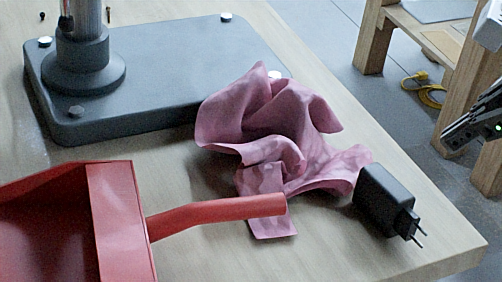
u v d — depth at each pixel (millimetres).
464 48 2158
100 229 658
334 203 809
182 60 942
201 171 825
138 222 670
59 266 690
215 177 820
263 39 1073
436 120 2515
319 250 750
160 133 871
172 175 814
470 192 2231
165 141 860
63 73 857
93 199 687
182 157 841
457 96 2229
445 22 2462
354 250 755
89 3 812
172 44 970
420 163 2316
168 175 814
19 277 675
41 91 855
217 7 1134
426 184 853
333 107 956
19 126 851
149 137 863
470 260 791
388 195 749
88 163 729
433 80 2720
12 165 797
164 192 791
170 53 952
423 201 829
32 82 900
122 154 833
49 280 676
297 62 1033
